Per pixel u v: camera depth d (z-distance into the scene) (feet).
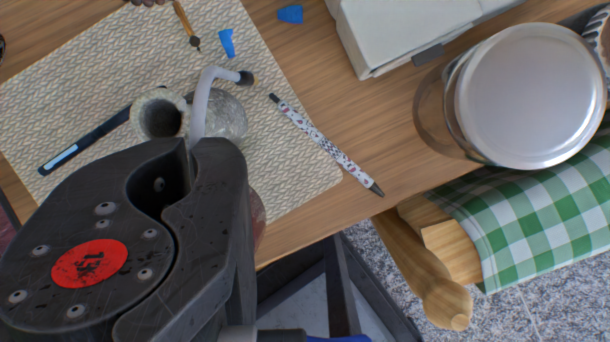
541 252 1.034
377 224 1.416
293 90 1.156
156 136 0.717
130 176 0.464
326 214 1.192
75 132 1.164
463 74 0.738
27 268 0.329
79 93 1.152
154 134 0.720
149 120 0.725
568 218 1.024
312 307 2.896
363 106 1.158
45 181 1.180
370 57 0.904
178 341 0.300
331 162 1.162
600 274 3.678
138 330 0.279
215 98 0.941
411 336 3.254
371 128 1.164
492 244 1.035
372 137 1.166
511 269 1.045
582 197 1.024
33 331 0.279
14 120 1.163
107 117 1.158
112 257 0.341
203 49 1.134
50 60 1.144
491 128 0.739
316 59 1.146
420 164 1.172
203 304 0.318
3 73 1.163
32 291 0.308
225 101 0.962
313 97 1.157
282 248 1.205
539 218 1.031
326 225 1.195
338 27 1.051
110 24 1.131
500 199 1.050
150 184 0.516
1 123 1.165
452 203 1.163
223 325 0.386
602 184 1.021
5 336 0.316
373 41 0.900
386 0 0.891
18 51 1.156
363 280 3.212
